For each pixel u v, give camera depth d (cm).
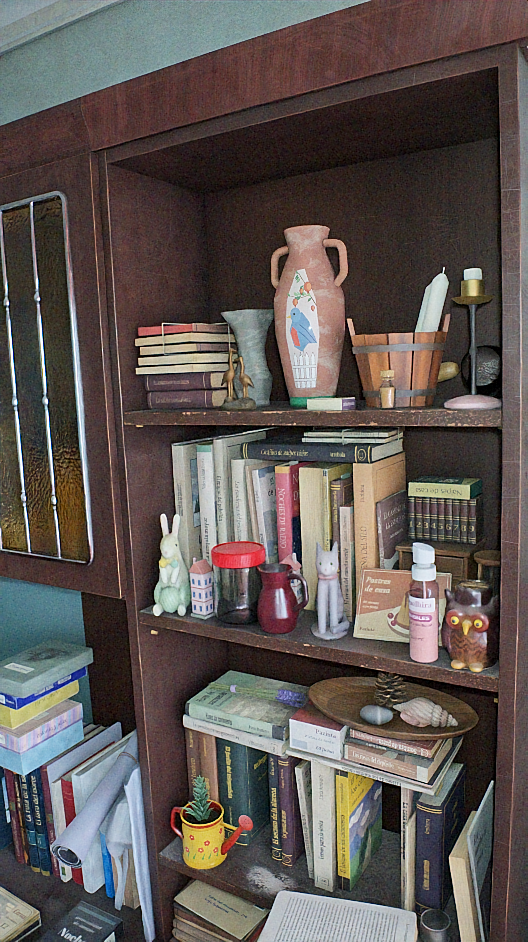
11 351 119.7
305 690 124.6
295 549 113.9
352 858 111.3
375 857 119.2
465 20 74.6
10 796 146.7
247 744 115.6
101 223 107.3
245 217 123.5
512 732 85.1
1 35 148.2
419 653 90.4
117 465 112.8
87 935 124.4
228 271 127.0
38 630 172.9
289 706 119.0
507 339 78.8
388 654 94.2
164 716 123.1
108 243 107.4
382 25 78.7
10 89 152.0
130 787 119.4
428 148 104.4
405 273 110.0
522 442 80.4
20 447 122.2
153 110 98.0
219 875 116.5
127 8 132.5
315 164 111.0
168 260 119.3
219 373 110.5
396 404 92.7
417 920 104.3
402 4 76.7
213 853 118.3
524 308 79.0
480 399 83.6
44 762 141.2
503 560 82.7
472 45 75.2
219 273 128.1
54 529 120.2
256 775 125.5
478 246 103.5
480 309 104.8
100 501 113.8
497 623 87.0
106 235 107.3
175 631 125.0
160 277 117.6
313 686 116.5
